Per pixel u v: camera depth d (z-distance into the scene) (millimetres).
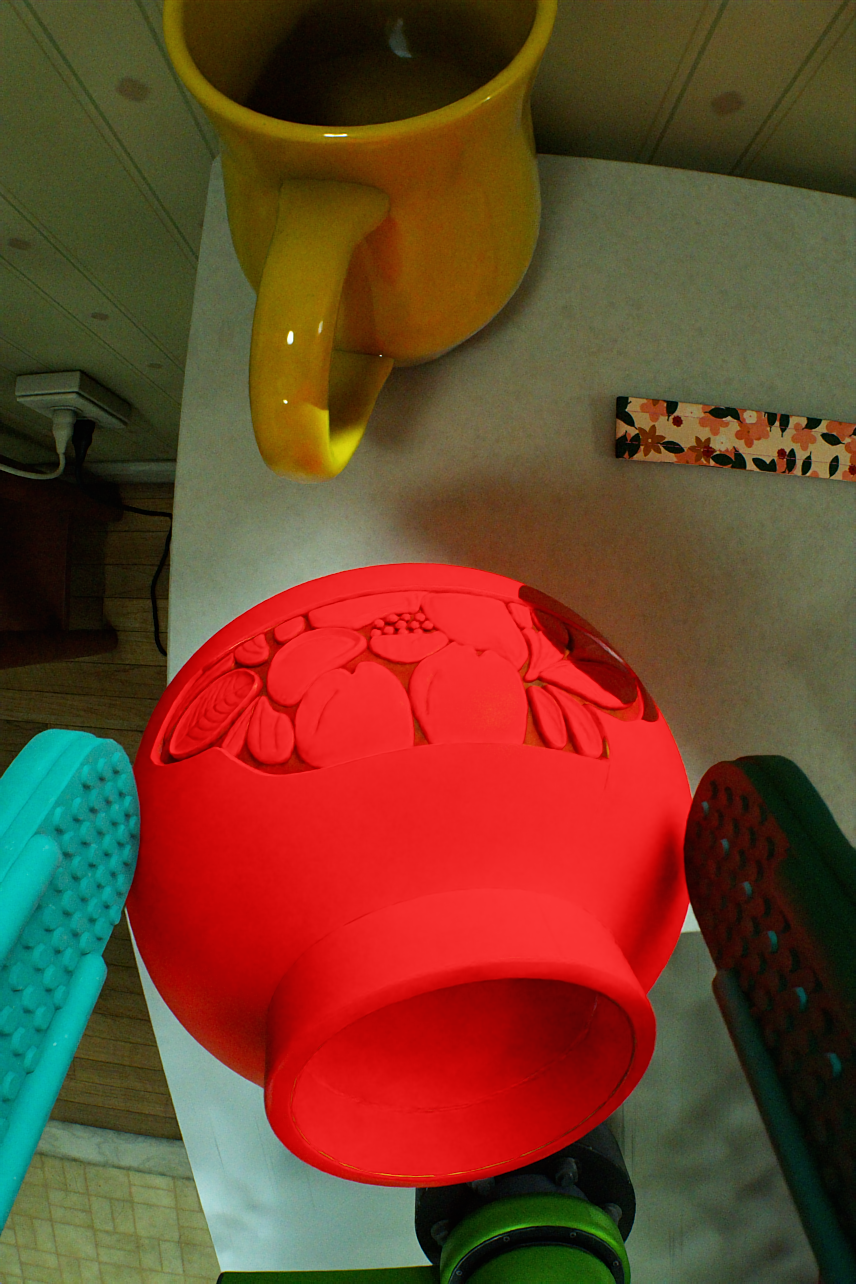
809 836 70
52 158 263
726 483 253
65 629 894
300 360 128
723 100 222
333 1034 71
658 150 259
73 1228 1092
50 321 447
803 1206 52
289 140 112
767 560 253
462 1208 394
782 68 200
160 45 203
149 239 345
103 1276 1096
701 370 252
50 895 67
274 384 131
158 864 92
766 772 82
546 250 251
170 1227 1090
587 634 119
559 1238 339
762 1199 440
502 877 84
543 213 250
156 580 1052
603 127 248
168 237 344
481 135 122
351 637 99
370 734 88
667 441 246
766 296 250
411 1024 90
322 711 90
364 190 128
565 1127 89
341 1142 85
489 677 94
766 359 251
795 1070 61
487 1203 379
